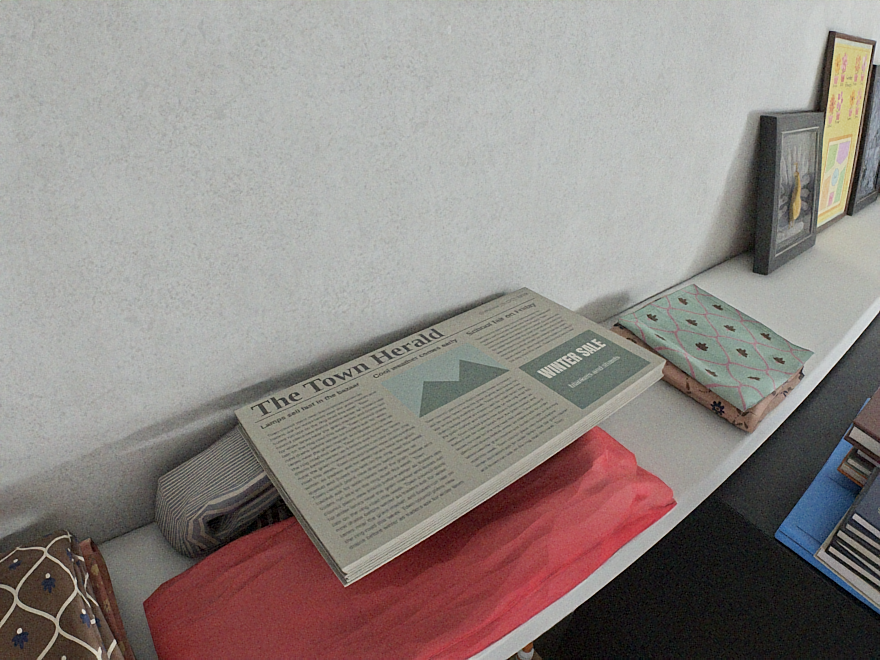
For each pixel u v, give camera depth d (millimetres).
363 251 522
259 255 460
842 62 957
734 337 712
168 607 404
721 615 696
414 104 475
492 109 526
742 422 617
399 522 375
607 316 846
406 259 558
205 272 437
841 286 943
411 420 468
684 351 692
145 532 506
